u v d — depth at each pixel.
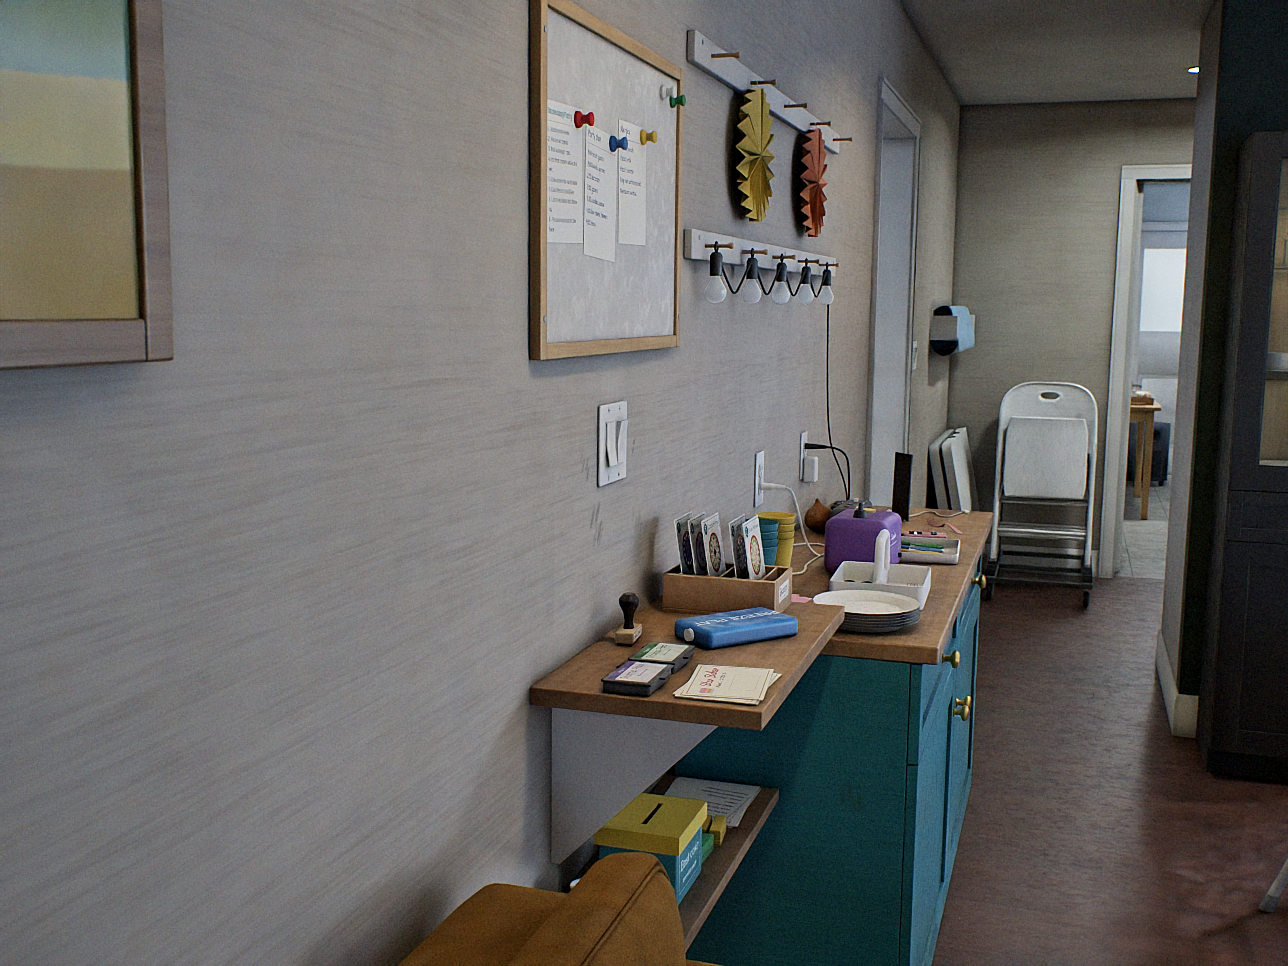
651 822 1.803
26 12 0.801
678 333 2.168
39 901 0.878
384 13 1.245
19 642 0.849
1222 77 4.133
